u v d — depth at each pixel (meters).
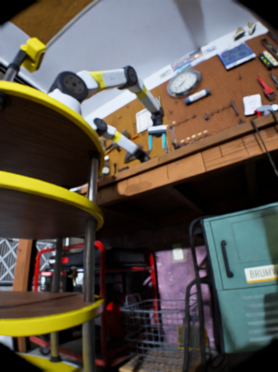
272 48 1.382
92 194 0.526
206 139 0.672
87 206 0.413
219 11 1.546
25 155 0.578
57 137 0.515
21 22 1.494
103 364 0.648
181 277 1.220
